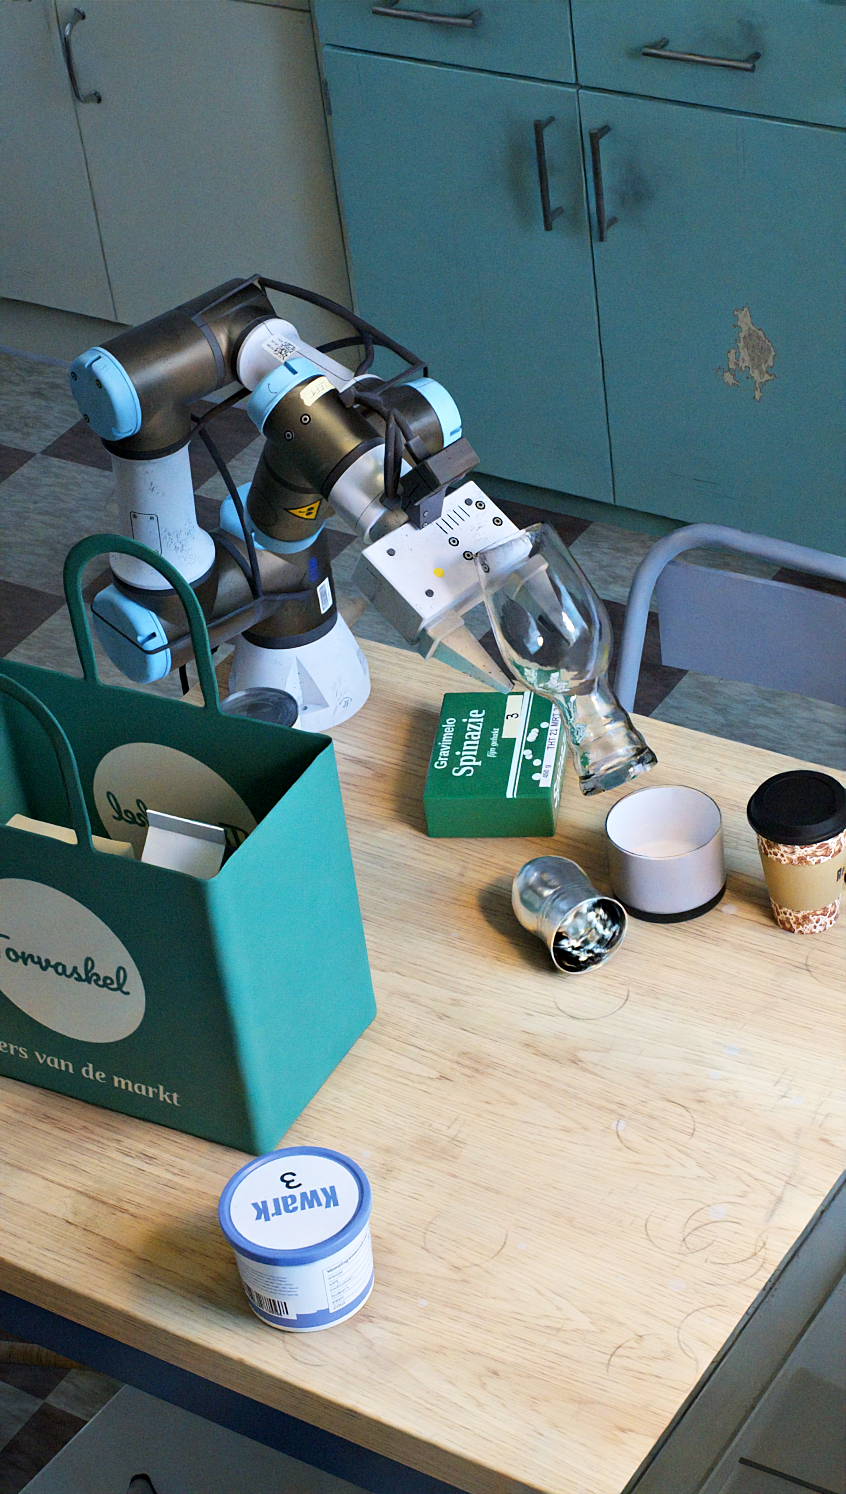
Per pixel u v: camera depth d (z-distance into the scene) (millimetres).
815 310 3868
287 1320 2162
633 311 4033
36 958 2310
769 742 3912
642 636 2955
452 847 2589
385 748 2712
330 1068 2375
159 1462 2489
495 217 4073
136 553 2260
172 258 4549
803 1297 946
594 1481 2034
